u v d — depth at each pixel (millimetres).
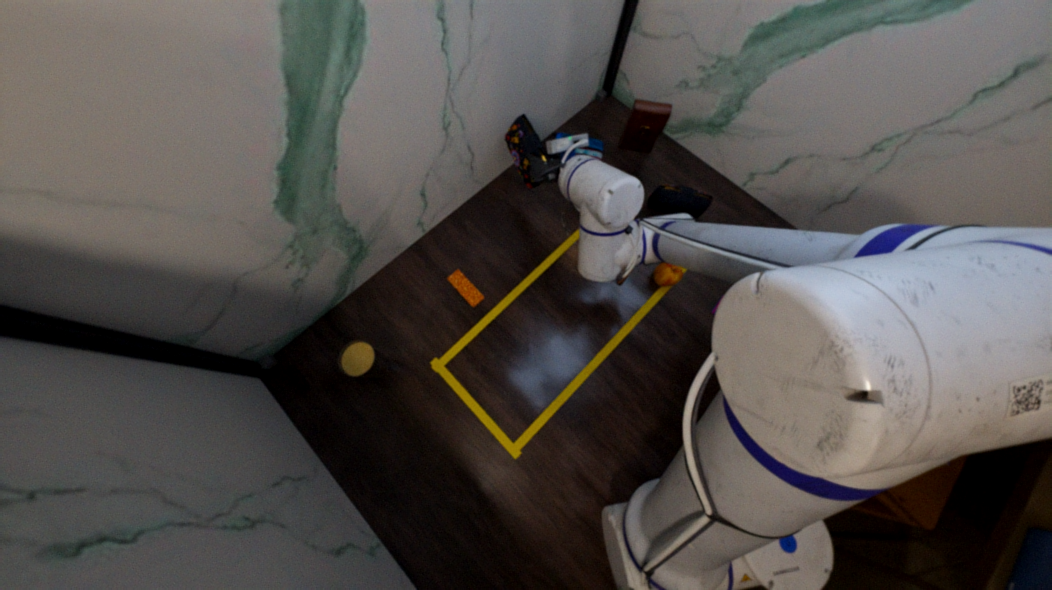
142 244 542
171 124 468
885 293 174
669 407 940
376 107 672
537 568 816
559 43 932
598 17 976
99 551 380
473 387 948
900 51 710
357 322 1001
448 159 932
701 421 351
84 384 515
